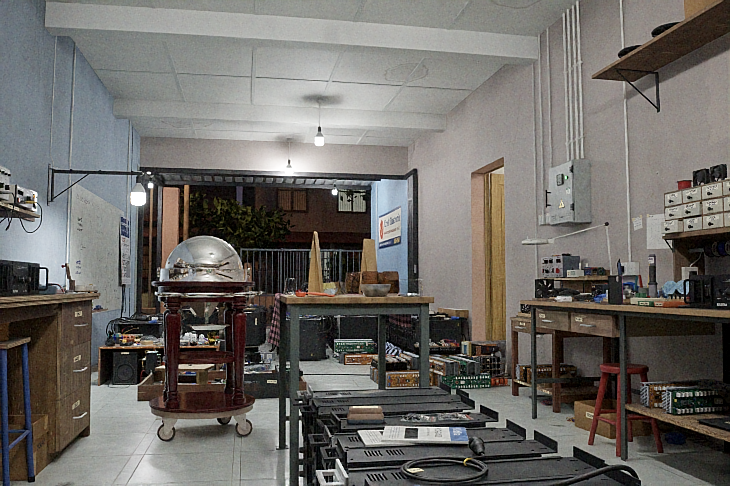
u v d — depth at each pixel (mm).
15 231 4430
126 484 2777
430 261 9060
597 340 4708
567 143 5140
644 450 3349
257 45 5423
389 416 1953
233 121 7973
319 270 2769
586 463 1433
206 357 3800
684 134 3770
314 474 2034
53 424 3054
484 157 7034
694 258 3561
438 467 1413
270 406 4632
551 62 5477
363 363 7074
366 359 7073
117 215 7978
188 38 5253
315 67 6600
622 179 4415
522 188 6049
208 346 5663
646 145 4143
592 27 4810
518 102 6153
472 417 1951
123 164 8349
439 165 8687
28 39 4599
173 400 3565
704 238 3484
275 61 6416
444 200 8450
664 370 3929
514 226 6222
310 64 6508
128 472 2958
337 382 5792
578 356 4977
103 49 6035
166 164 9686
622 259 4405
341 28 5406
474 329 7352
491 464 1434
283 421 3443
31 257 4778
